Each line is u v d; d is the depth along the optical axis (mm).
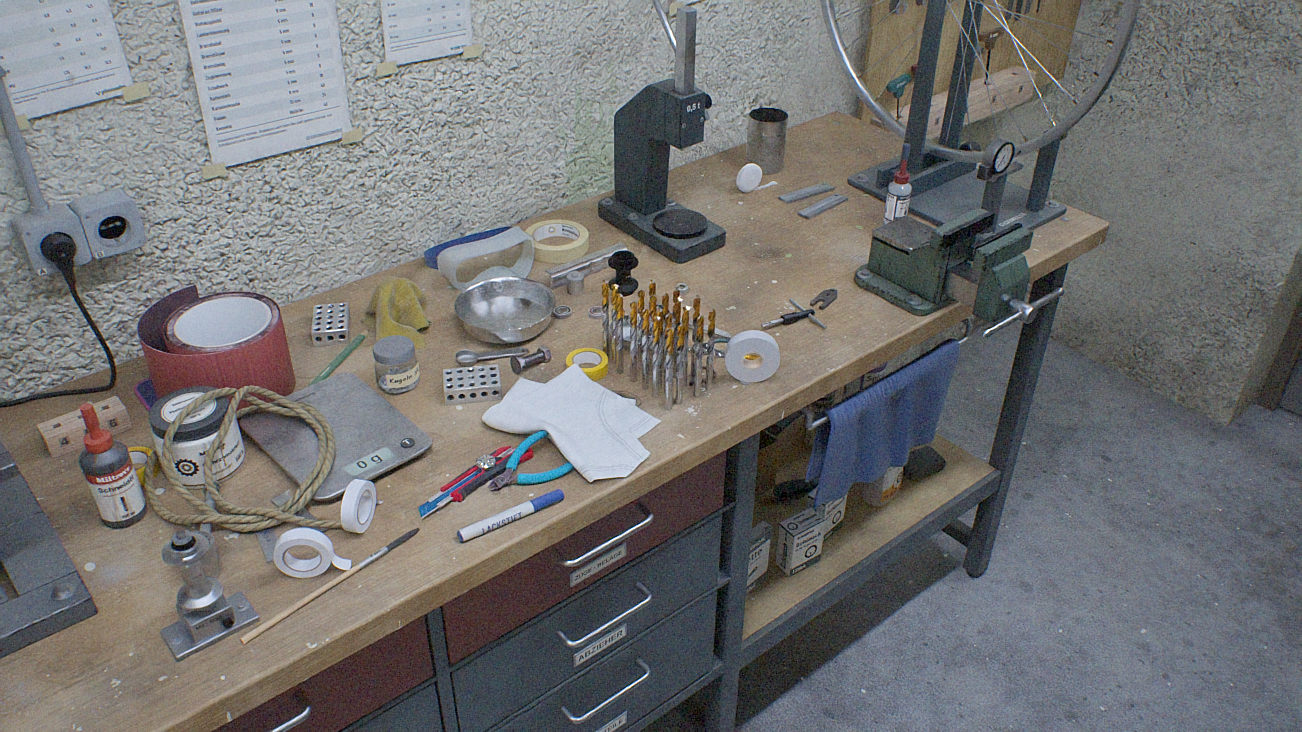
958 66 1994
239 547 1288
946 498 2230
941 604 2425
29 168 1377
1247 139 2633
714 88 2127
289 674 1163
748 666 2280
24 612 1167
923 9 2367
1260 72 2553
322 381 1525
